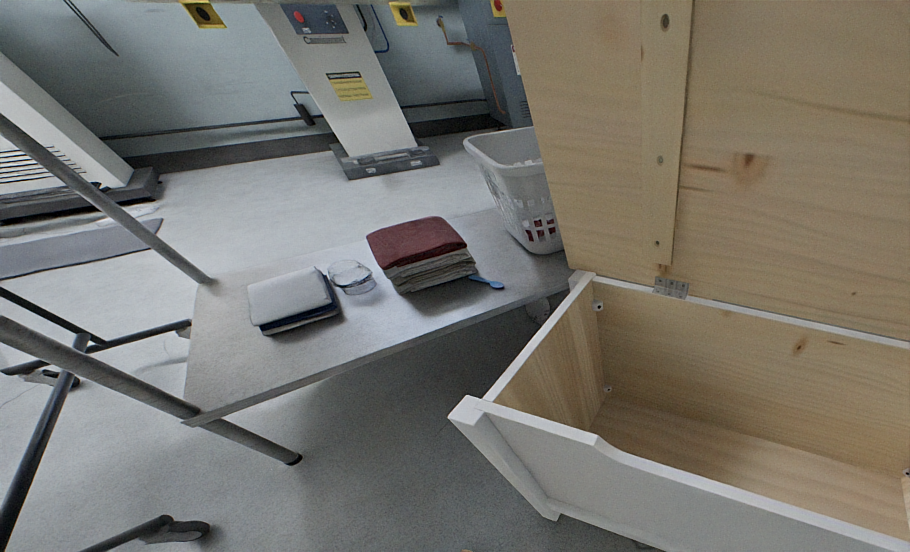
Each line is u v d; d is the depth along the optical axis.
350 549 0.744
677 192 0.420
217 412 0.685
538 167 0.861
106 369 0.555
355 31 1.768
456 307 0.910
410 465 0.877
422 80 2.494
